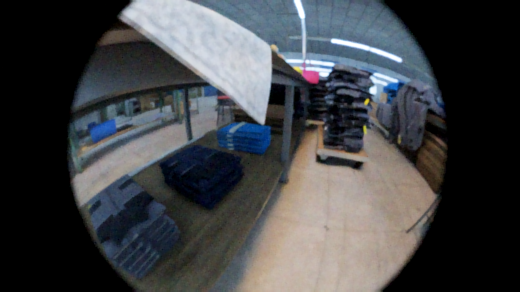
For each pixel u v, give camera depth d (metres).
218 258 0.343
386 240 0.406
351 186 0.886
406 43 2.381
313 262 0.433
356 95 0.896
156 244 0.283
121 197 0.313
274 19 4.872
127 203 0.301
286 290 0.326
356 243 0.467
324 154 1.136
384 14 1.662
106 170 0.893
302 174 1.065
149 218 0.287
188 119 1.145
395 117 1.405
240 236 0.433
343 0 2.141
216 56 0.102
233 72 0.126
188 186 0.543
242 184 0.710
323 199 0.801
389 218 0.532
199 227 0.451
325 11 3.298
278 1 3.216
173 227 0.358
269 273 0.407
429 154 0.699
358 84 0.861
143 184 0.625
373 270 0.287
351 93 0.908
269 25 5.646
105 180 0.756
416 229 0.339
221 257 0.348
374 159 1.240
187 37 0.069
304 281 0.354
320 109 1.995
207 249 0.369
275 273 0.405
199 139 1.272
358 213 0.646
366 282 0.247
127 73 0.074
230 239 0.418
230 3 3.338
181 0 0.054
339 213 0.677
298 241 0.549
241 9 3.903
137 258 0.199
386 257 0.313
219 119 2.677
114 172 0.898
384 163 1.144
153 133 1.975
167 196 0.579
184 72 0.137
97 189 0.616
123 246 0.170
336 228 0.585
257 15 4.511
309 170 1.113
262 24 5.547
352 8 2.388
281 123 1.346
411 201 0.570
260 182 0.728
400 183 0.799
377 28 2.857
